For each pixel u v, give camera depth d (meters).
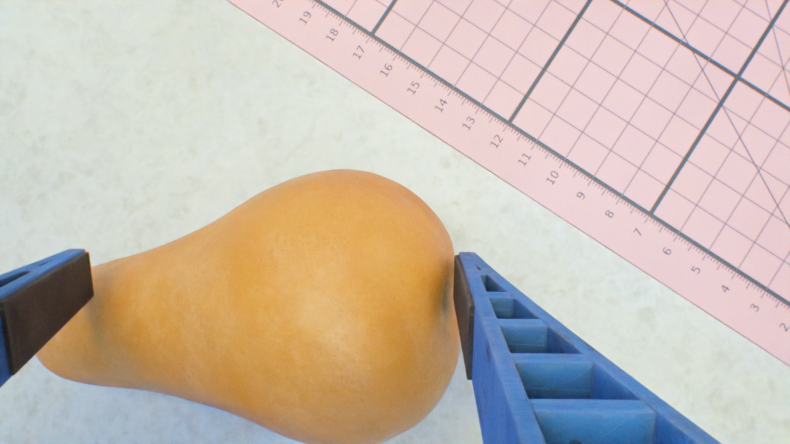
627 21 0.206
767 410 0.198
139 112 0.209
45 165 0.208
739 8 0.206
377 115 0.207
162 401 0.201
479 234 0.204
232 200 0.206
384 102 0.206
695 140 0.203
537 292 0.202
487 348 0.108
